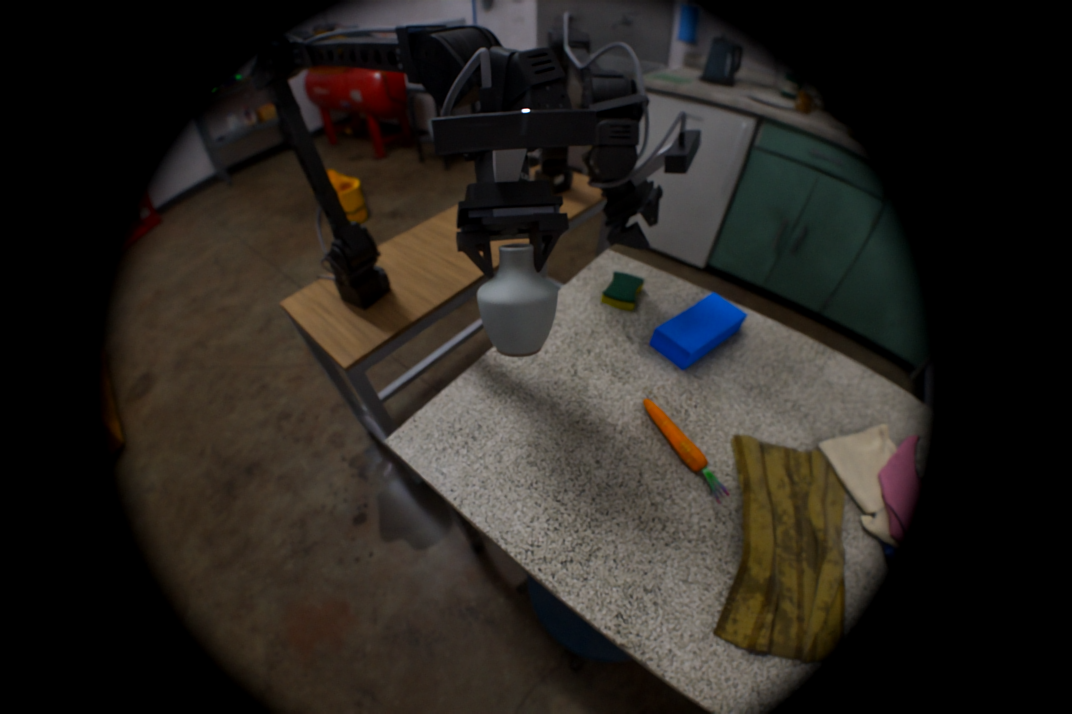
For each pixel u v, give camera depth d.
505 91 0.300
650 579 0.450
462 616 1.046
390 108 2.888
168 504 1.259
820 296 1.640
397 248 1.057
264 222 2.639
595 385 0.645
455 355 1.695
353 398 1.270
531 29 2.196
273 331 1.848
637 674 0.932
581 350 0.697
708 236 1.849
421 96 3.208
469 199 0.349
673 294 0.792
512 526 0.500
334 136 3.630
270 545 1.177
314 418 1.502
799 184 1.410
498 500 0.523
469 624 1.032
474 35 0.316
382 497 1.284
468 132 0.254
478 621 1.037
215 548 1.163
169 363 1.740
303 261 2.247
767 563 0.429
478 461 0.562
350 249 0.759
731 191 1.630
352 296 0.870
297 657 0.965
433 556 1.157
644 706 0.879
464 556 1.156
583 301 0.785
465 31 0.314
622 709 0.879
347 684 0.926
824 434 0.565
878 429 0.543
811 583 0.427
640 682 0.919
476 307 1.900
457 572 1.126
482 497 0.527
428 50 0.310
